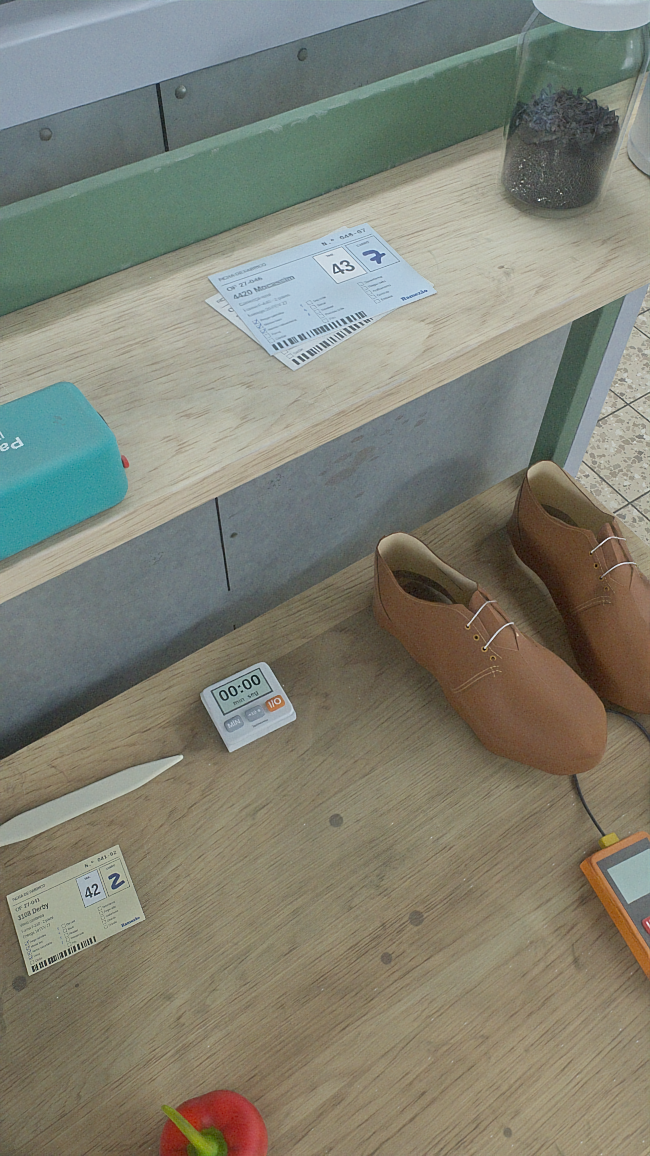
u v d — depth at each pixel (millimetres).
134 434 418
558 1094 698
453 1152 675
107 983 739
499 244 509
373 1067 707
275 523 910
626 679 859
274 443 418
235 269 488
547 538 938
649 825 824
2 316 465
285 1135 679
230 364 447
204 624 971
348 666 916
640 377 2413
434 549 1005
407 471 994
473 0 595
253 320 464
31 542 372
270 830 815
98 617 845
